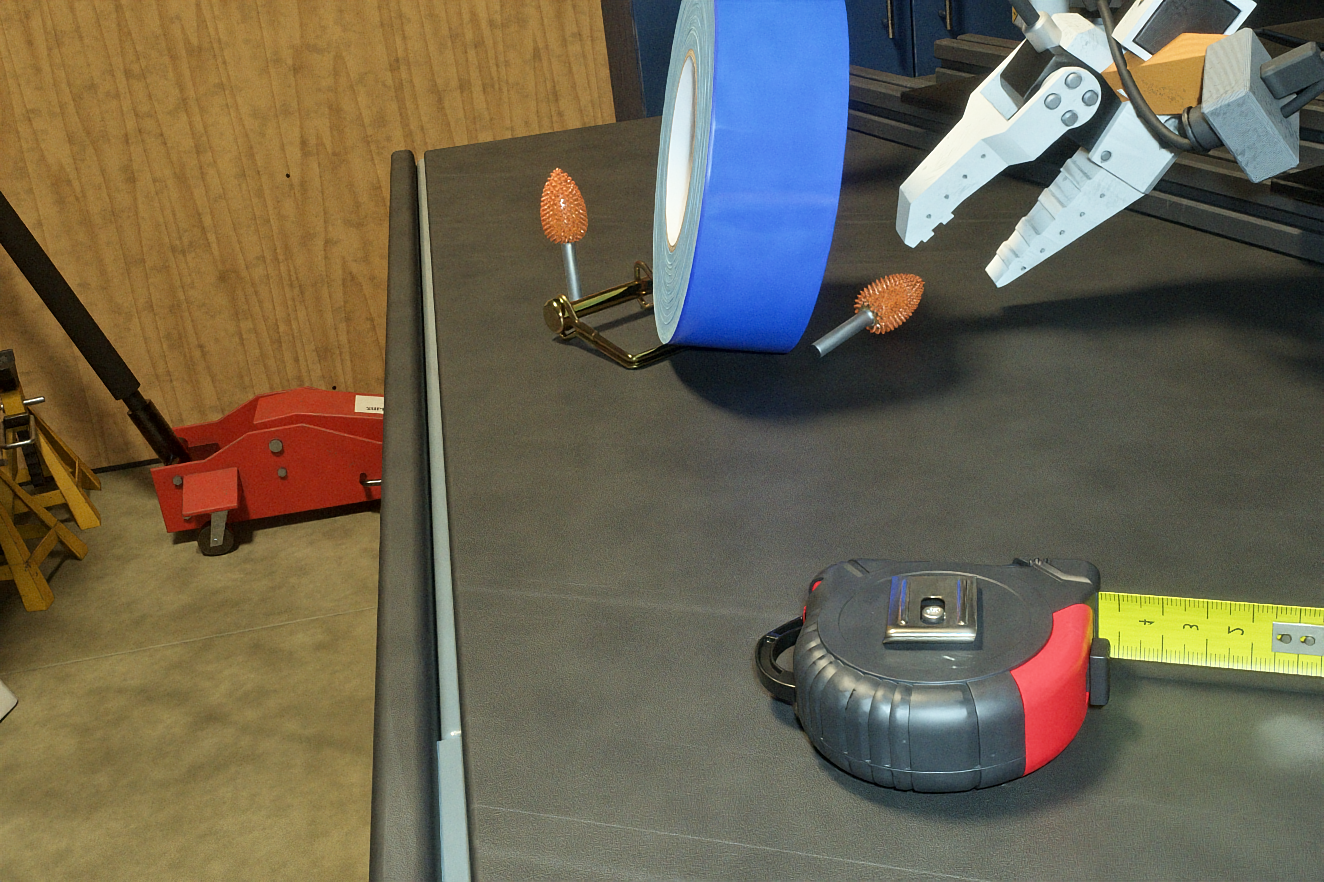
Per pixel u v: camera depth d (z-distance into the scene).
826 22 0.524
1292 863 0.308
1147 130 0.567
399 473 0.538
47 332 2.824
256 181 2.780
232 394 2.924
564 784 0.360
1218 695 0.362
